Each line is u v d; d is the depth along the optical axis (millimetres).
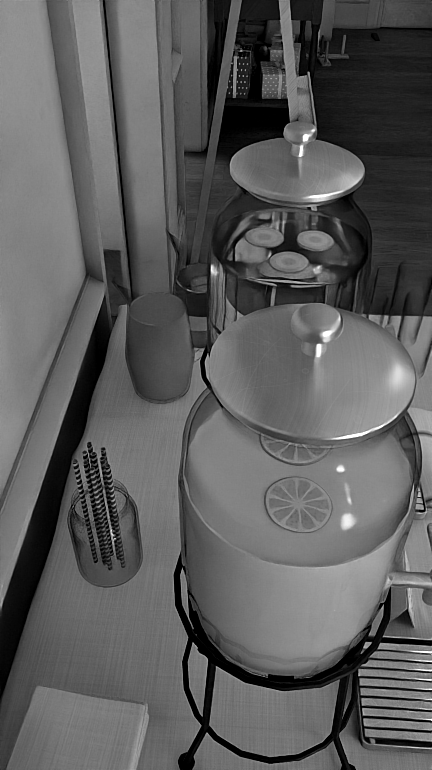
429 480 935
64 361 1035
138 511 919
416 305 2609
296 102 2125
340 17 5616
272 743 696
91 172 1087
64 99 999
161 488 949
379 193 3336
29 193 877
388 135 3904
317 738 700
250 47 3705
